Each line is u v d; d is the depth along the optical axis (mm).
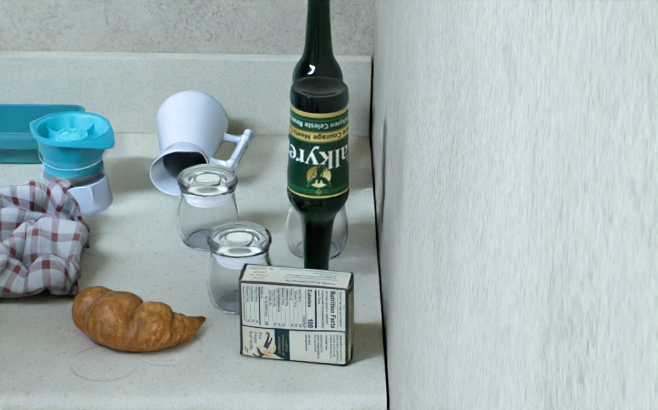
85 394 1695
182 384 1711
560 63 588
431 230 1173
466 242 919
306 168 1799
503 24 759
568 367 562
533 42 658
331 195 1814
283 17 2198
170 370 1734
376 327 1815
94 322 1745
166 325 1746
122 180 2119
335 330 1728
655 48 428
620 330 471
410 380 1379
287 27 2204
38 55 2200
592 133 521
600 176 505
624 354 464
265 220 2029
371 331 1807
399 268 1558
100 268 1920
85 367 1736
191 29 2205
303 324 1728
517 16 709
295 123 1788
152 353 1762
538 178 639
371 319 1829
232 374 1729
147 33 2207
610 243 488
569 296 561
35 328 1802
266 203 2069
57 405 1690
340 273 1729
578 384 541
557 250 589
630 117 460
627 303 461
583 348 532
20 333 1793
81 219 1946
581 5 544
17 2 2189
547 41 620
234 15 2197
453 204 1002
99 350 1766
